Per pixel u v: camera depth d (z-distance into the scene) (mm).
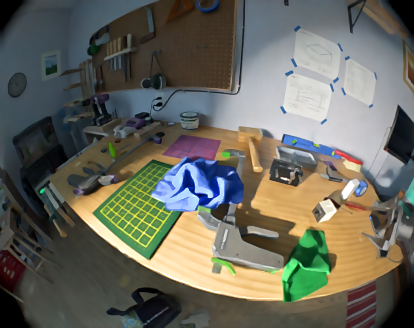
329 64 407
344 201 333
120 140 642
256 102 675
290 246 250
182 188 362
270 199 377
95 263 712
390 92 230
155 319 327
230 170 458
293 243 255
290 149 599
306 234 258
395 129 268
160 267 216
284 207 350
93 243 858
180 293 677
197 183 359
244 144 659
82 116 892
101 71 777
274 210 343
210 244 268
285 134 681
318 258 199
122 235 258
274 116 681
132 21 524
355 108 448
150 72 698
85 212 287
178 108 831
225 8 411
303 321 352
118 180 412
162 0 421
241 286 188
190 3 404
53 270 445
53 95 826
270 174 442
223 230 267
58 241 712
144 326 278
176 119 878
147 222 298
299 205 352
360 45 229
